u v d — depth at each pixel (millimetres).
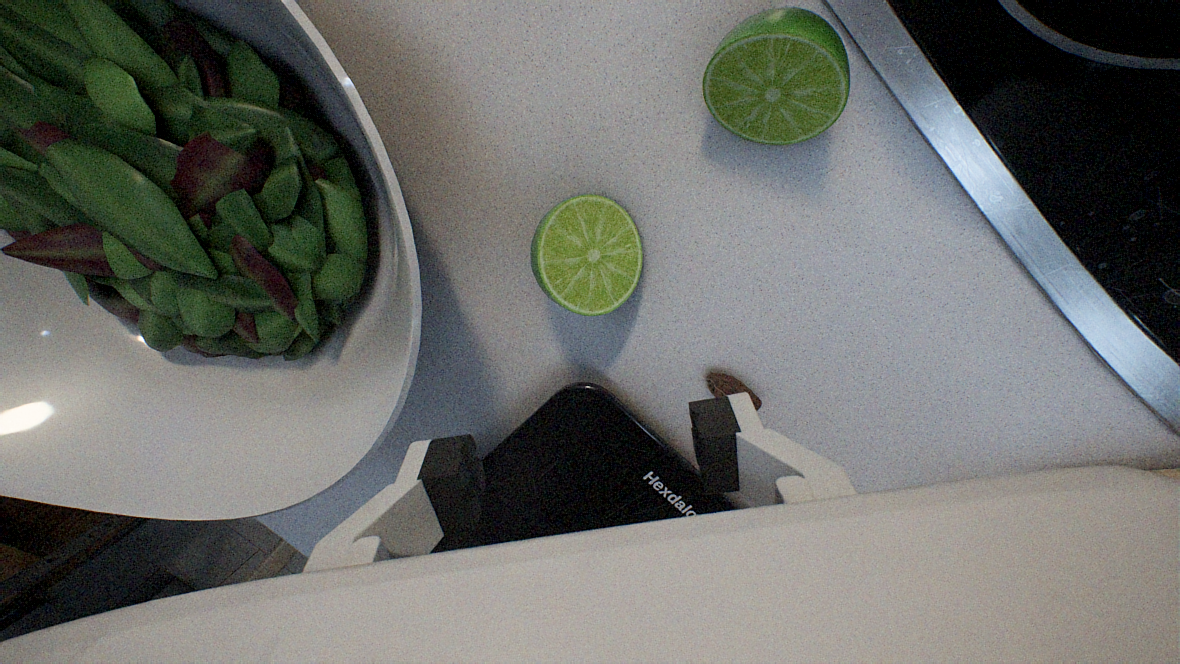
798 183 261
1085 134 238
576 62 254
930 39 231
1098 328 267
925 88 237
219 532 1776
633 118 260
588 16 246
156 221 242
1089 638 80
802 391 303
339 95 237
